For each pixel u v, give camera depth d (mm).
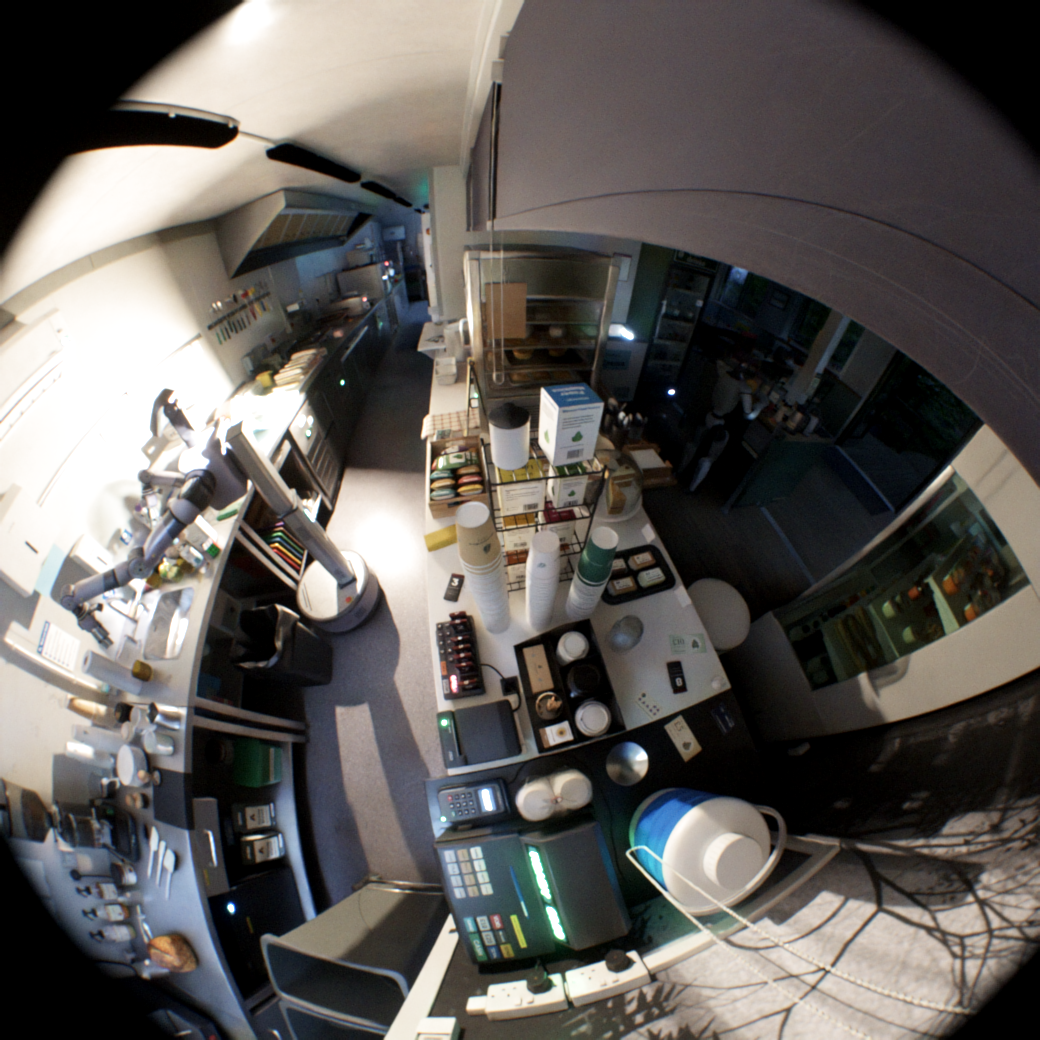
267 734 970
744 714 1593
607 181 117
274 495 995
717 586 1311
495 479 1293
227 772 894
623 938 366
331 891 799
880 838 288
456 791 613
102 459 517
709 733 770
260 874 548
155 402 437
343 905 577
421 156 1092
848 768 664
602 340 1198
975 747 263
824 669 1193
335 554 1438
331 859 915
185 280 758
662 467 1391
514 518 728
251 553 1186
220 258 991
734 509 2634
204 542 904
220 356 1352
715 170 58
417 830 1119
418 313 5765
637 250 2470
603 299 1045
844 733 950
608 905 374
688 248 87
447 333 1817
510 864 462
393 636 1719
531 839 476
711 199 65
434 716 1487
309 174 816
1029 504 248
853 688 902
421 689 1562
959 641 484
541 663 822
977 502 1803
